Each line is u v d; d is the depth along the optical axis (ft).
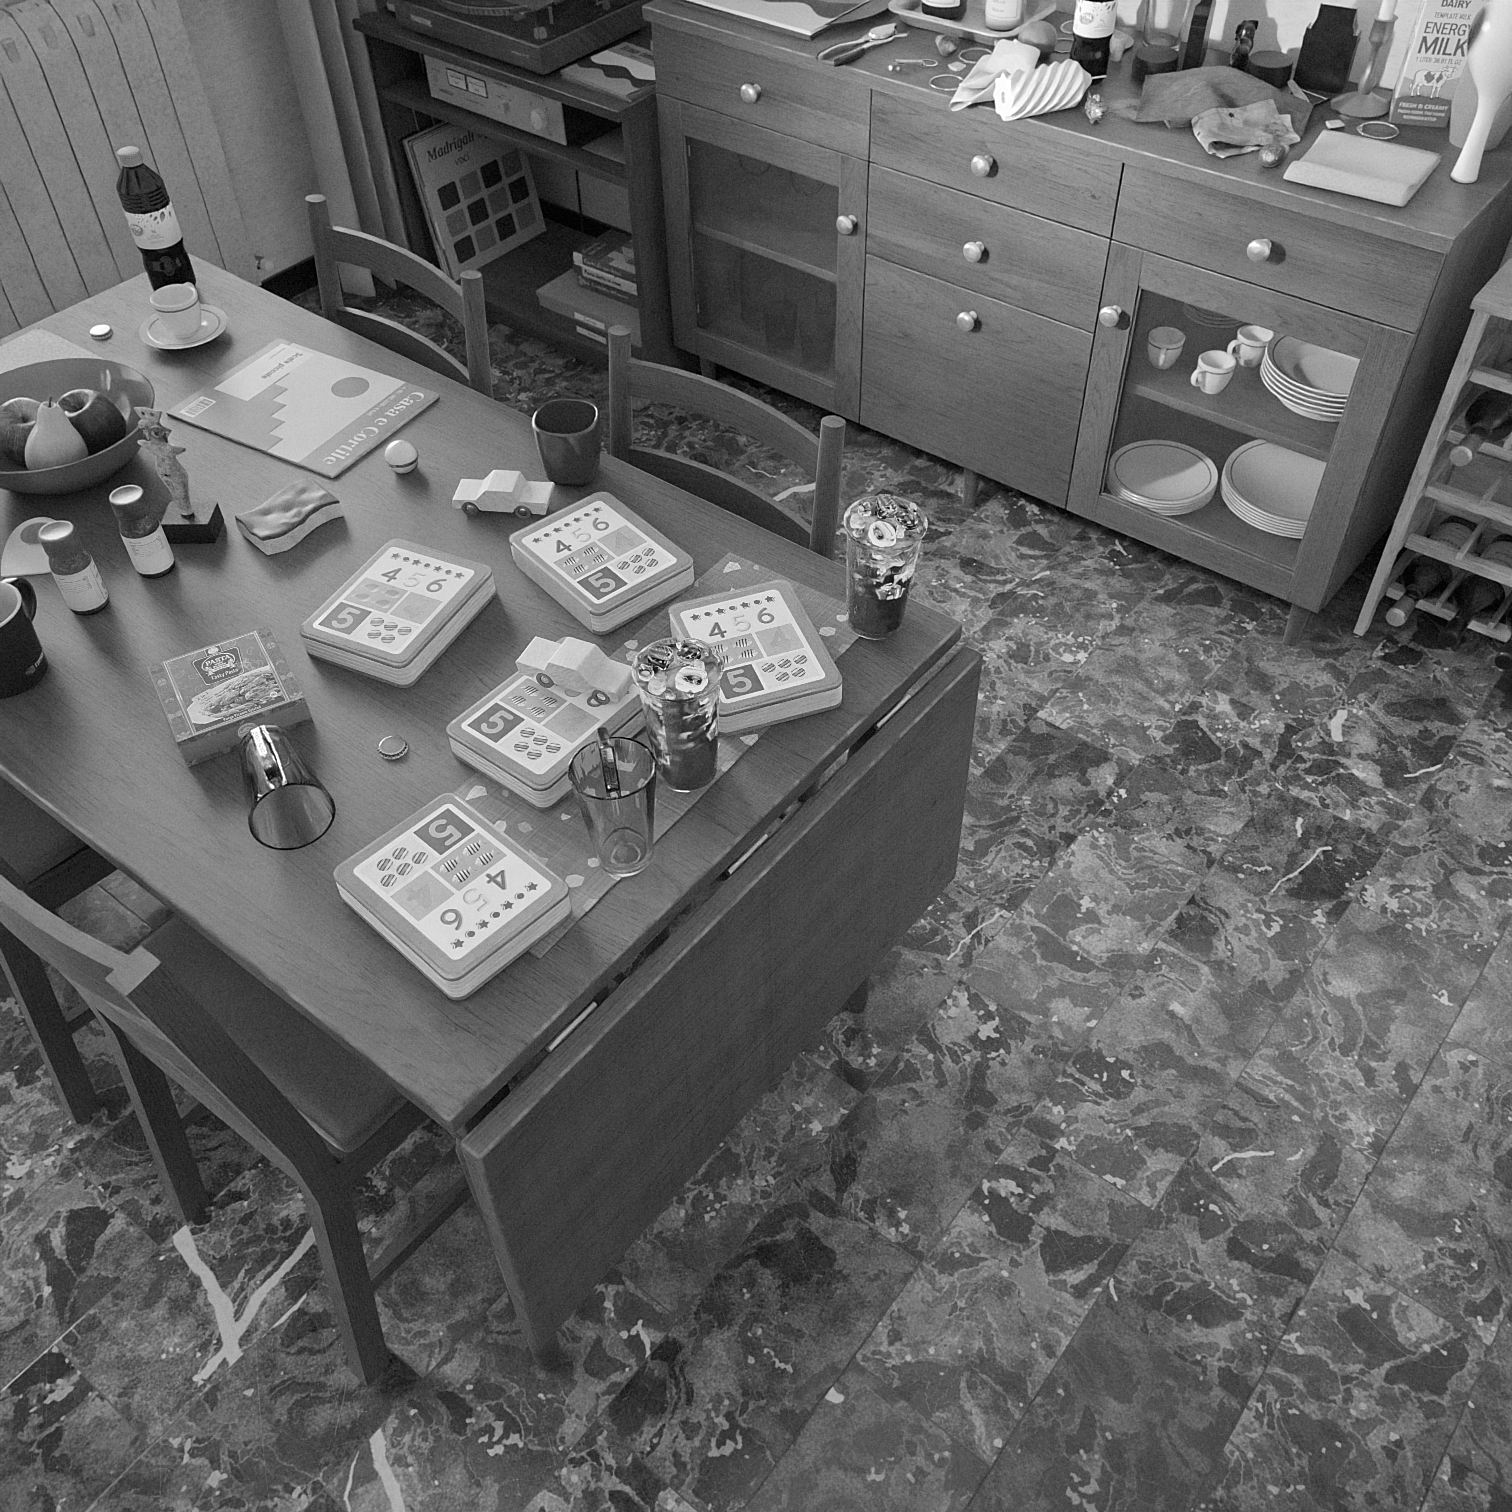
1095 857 7.701
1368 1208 6.337
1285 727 8.331
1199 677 8.628
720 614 5.193
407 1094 4.060
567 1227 4.655
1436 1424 5.732
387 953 4.343
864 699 5.048
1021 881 7.599
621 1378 5.896
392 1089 5.091
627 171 9.531
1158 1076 6.793
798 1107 6.715
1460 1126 6.597
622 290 10.715
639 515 5.794
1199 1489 5.580
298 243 11.749
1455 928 7.345
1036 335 8.446
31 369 6.169
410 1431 5.777
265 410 6.324
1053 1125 6.629
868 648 5.228
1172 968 7.207
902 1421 5.762
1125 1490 5.581
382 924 4.299
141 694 5.135
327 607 5.267
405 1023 4.173
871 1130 6.628
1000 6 8.303
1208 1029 6.963
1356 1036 6.925
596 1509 5.568
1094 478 8.784
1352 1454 5.660
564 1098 4.229
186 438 6.215
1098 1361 5.908
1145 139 7.448
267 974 4.302
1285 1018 6.999
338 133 10.609
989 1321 6.024
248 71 10.777
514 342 11.367
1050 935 7.357
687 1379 5.888
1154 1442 5.696
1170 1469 5.629
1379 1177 6.434
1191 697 8.514
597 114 9.286
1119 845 7.754
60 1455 5.755
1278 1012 7.022
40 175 9.597
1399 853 7.682
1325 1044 6.897
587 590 5.305
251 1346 6.021
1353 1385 5.834
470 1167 4.091
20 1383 5.948
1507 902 7.451
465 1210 6.403
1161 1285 6.117
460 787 4.794
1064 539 9.551
